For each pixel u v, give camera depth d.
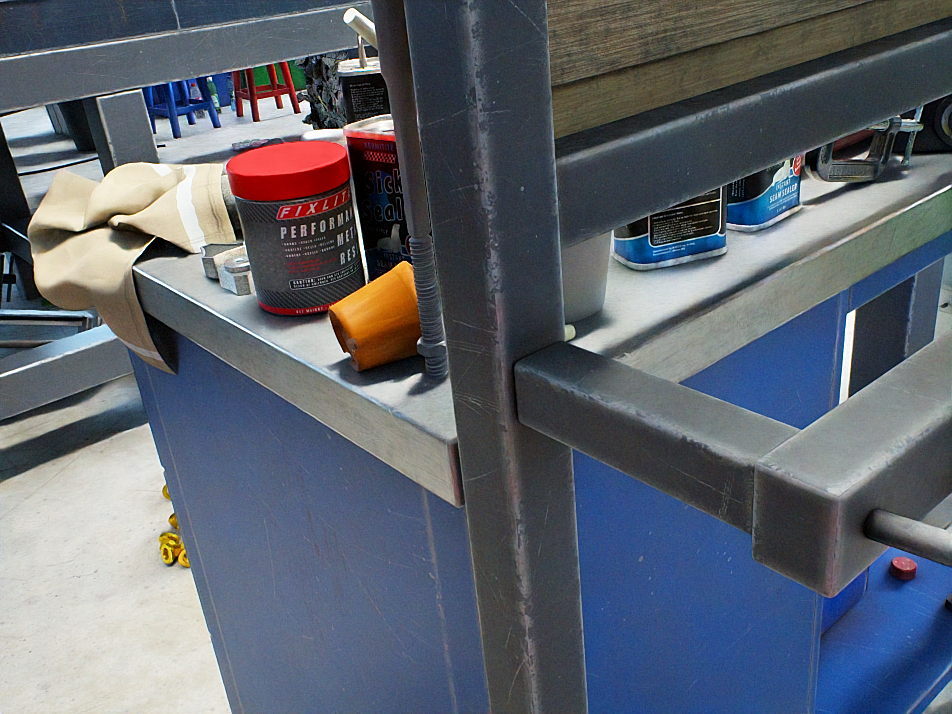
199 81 5.614
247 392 0.676
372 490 0.567
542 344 0.389
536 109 0.350
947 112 0.765
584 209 0.390
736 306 0.559
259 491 0.734
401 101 0.427
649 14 0.434
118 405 2.383
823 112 0.489
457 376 0.405
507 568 0.431
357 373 0.508
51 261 0.792
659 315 0.539
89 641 1.581
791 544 0.288
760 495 0.291
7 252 3.133
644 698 0.660
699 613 0.678
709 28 0.464
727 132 0.440
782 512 0.286
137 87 1.952
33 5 1.787
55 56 1.835
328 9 2.184
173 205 0.733
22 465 2.150
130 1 1.896
